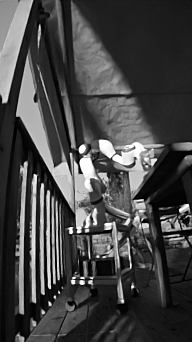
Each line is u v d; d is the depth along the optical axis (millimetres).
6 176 592
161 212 1716
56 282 1194
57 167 3780
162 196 1054
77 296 1422
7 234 571
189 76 2697
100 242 6608
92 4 2022
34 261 814
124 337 685
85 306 1152
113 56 2462
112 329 774
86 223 1387
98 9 2059
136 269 2656
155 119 3250
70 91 2754
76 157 3644
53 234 1299
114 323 840
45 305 873
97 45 2359
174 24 2175
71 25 2188
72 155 3440
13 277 567
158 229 1151
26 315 619
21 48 774
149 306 1028
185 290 1237
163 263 1067
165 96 2920
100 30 2228
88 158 1618
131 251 1395
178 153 677
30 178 869
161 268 1056
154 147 3508
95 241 6606
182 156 704
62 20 2087
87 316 972
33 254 826
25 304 628
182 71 2634
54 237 1294
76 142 3418
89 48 2387
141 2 2004
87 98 2906
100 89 2805
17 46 761
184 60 2516
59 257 1400
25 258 699
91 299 1311
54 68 1714
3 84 659
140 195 1229
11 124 656
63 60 2442
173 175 809
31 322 896
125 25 2186
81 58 2480
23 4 950
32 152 936
